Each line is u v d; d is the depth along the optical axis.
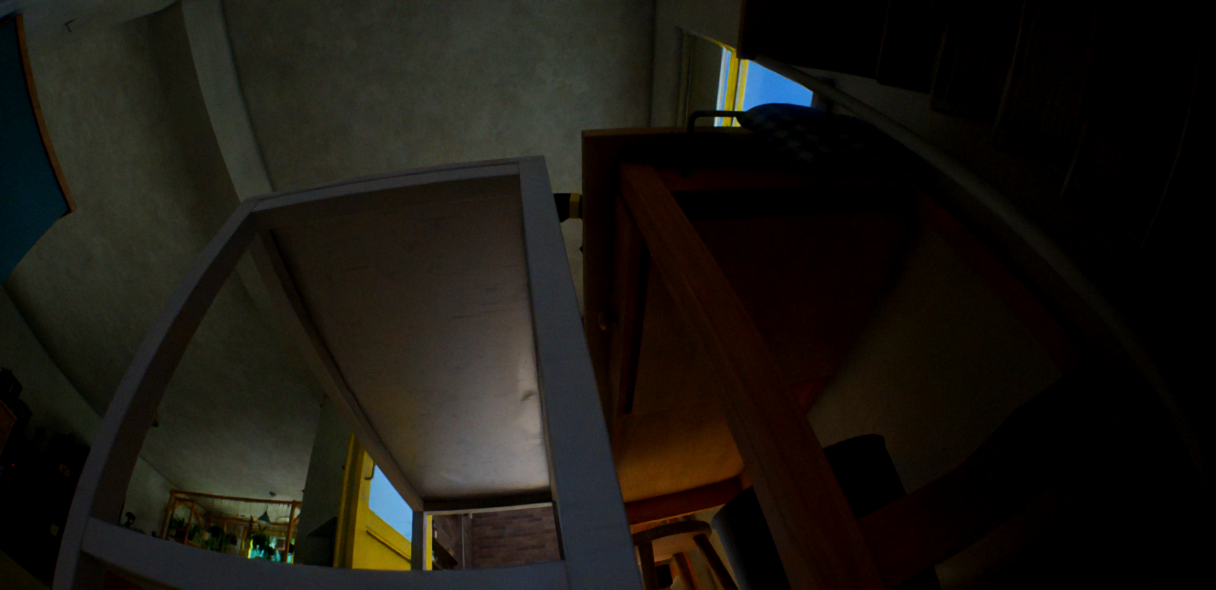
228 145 1.713
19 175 0.296
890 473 0.368
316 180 2.235
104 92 1.404
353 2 1.659
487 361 0.835
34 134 0.319
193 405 3.319
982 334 0.553
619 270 0.689
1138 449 0.177
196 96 1.434
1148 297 0.209
